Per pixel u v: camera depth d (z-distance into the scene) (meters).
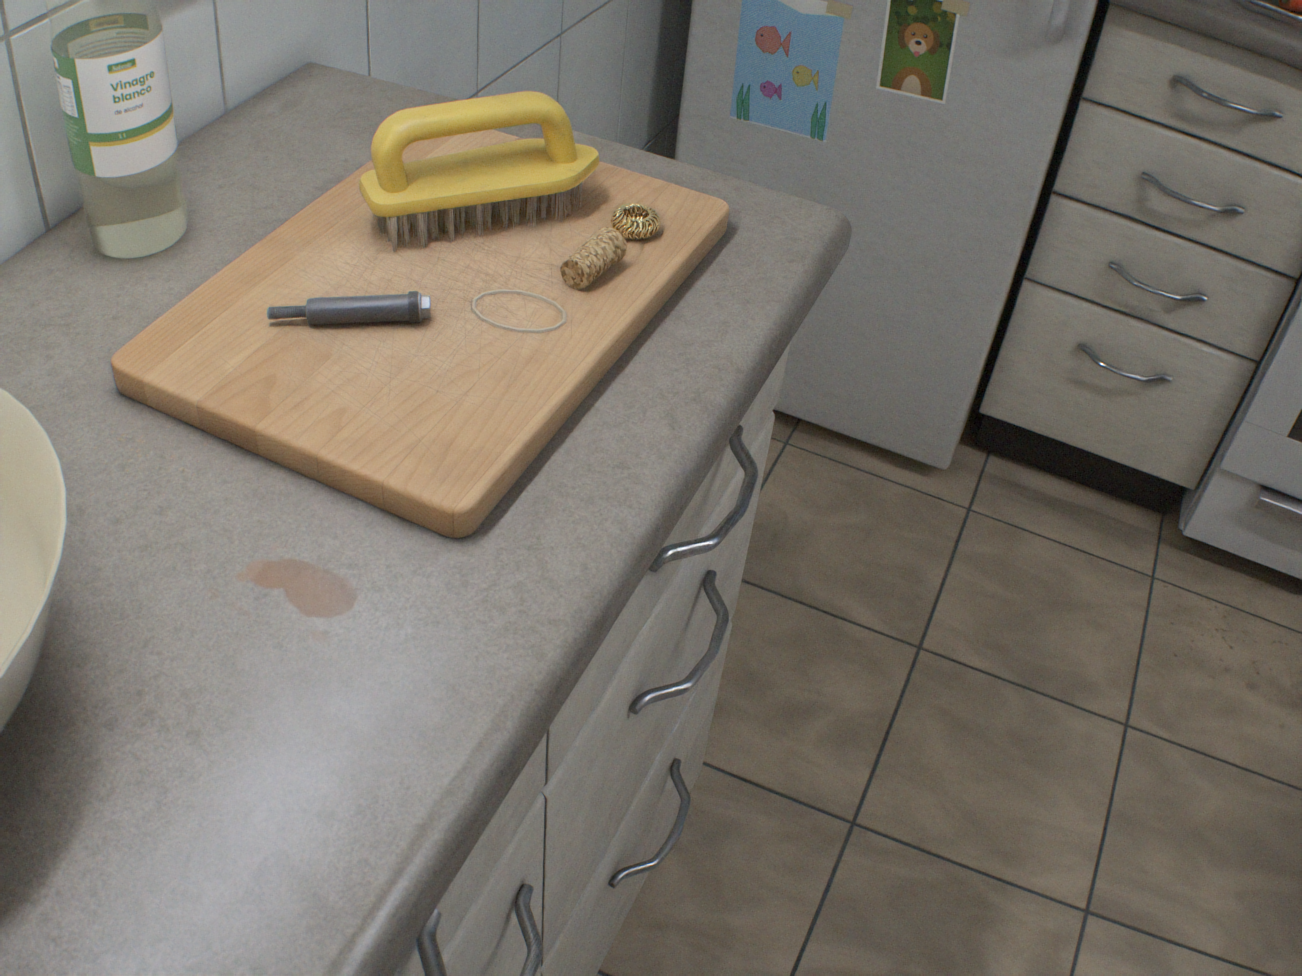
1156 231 1.666
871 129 1.666
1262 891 1.507
